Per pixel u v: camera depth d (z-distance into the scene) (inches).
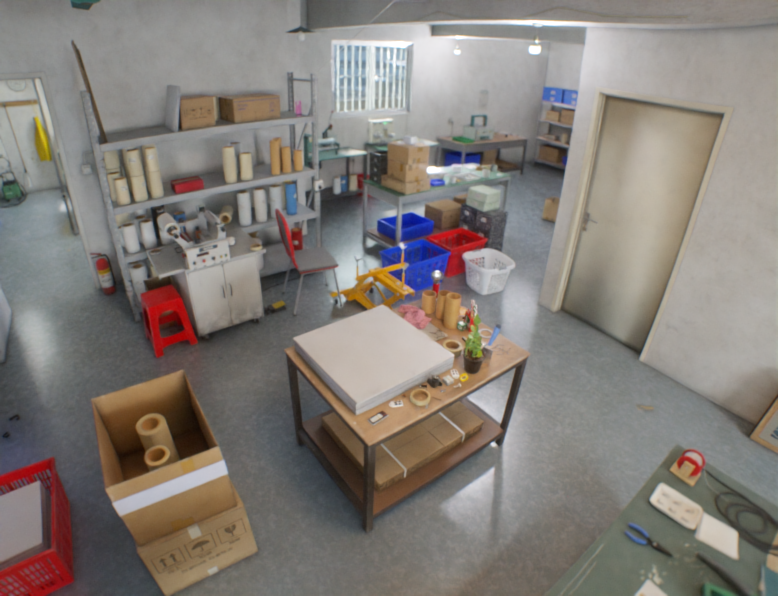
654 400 120.79
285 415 116.89
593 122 129.27
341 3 197.58
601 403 120.71
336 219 245.75
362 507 86.46
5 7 118.88
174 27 148.72
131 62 145.63
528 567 79.09
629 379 129.69
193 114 138.49
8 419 107.81
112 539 81.26
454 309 99.17
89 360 132.75
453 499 94.43
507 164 342.35
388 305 153.68
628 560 48.41
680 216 118.23
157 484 61.33
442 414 105.98
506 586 75.87
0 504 74.19
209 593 73.57
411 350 89.38
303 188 213.27
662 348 130.11
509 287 181.44
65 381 123.15
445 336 98.39
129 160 132.13
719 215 105.80
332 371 83.25
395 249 180.96
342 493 95.77
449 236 197.32
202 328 140.17
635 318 139.92
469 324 101.41
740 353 109.52
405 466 92.18
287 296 171.80
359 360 86.32
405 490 89.80
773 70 88.26
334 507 92.43
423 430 101.44
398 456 94.61
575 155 138.69
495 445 108.37
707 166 104.79
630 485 95.07
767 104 90.57
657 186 121.70
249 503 92.22
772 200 94.69
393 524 88.89
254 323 155.03
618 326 146.37
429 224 209.67
